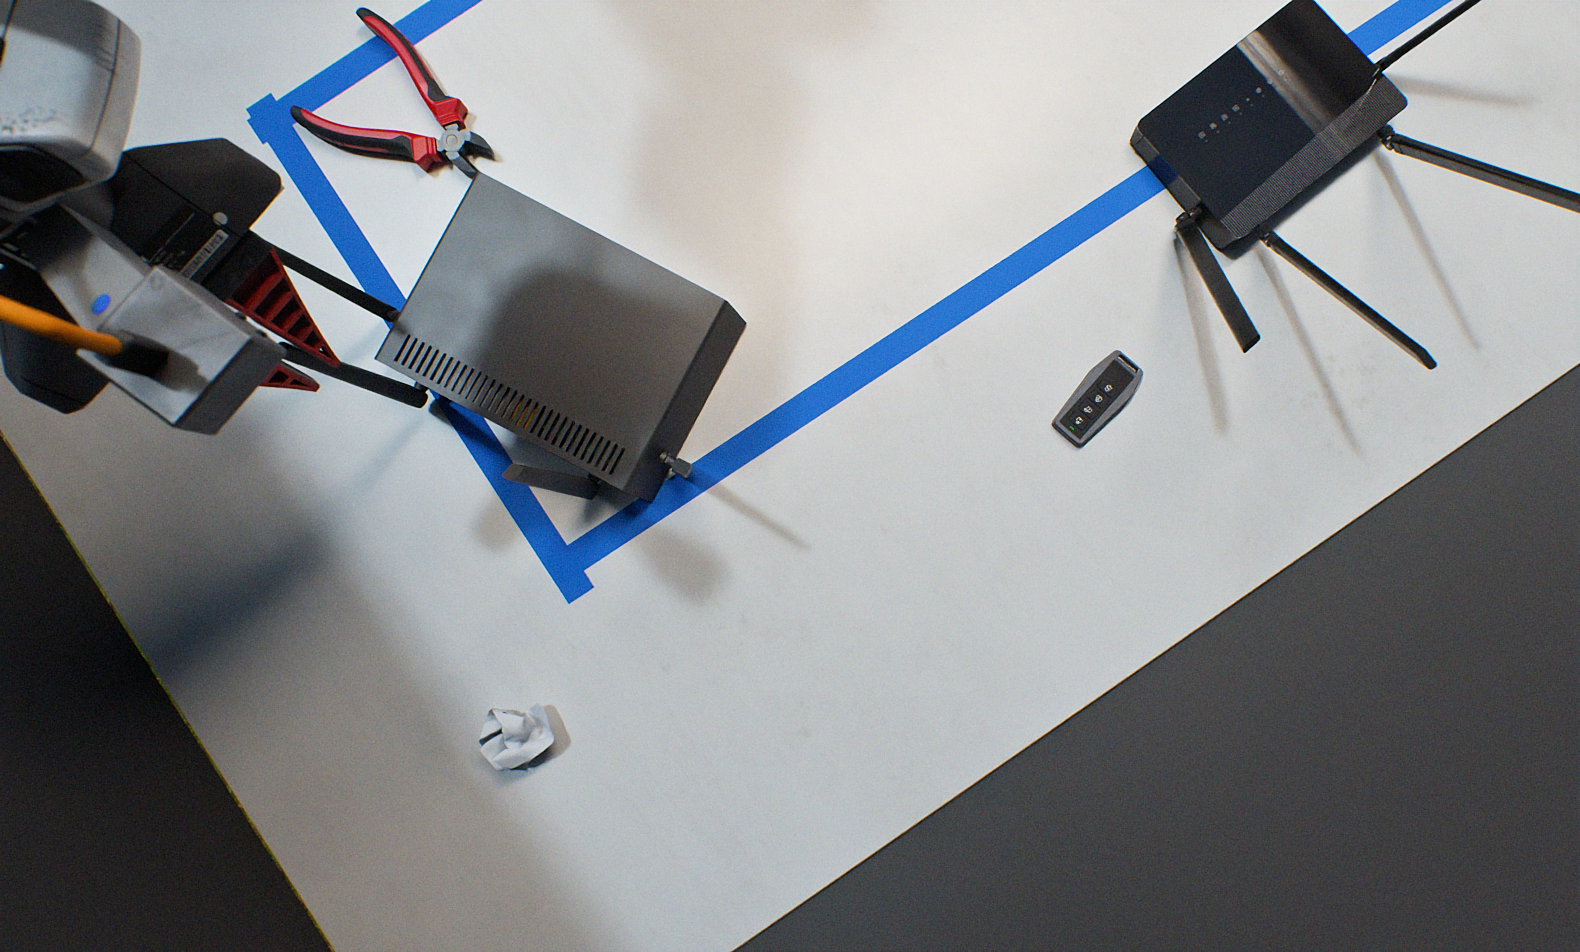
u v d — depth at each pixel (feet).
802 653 1.949
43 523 1.924
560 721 1.943
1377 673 1.338
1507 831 0.912
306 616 1.954
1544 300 1.984
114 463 1.969
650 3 2.016
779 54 2.011
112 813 1.644
